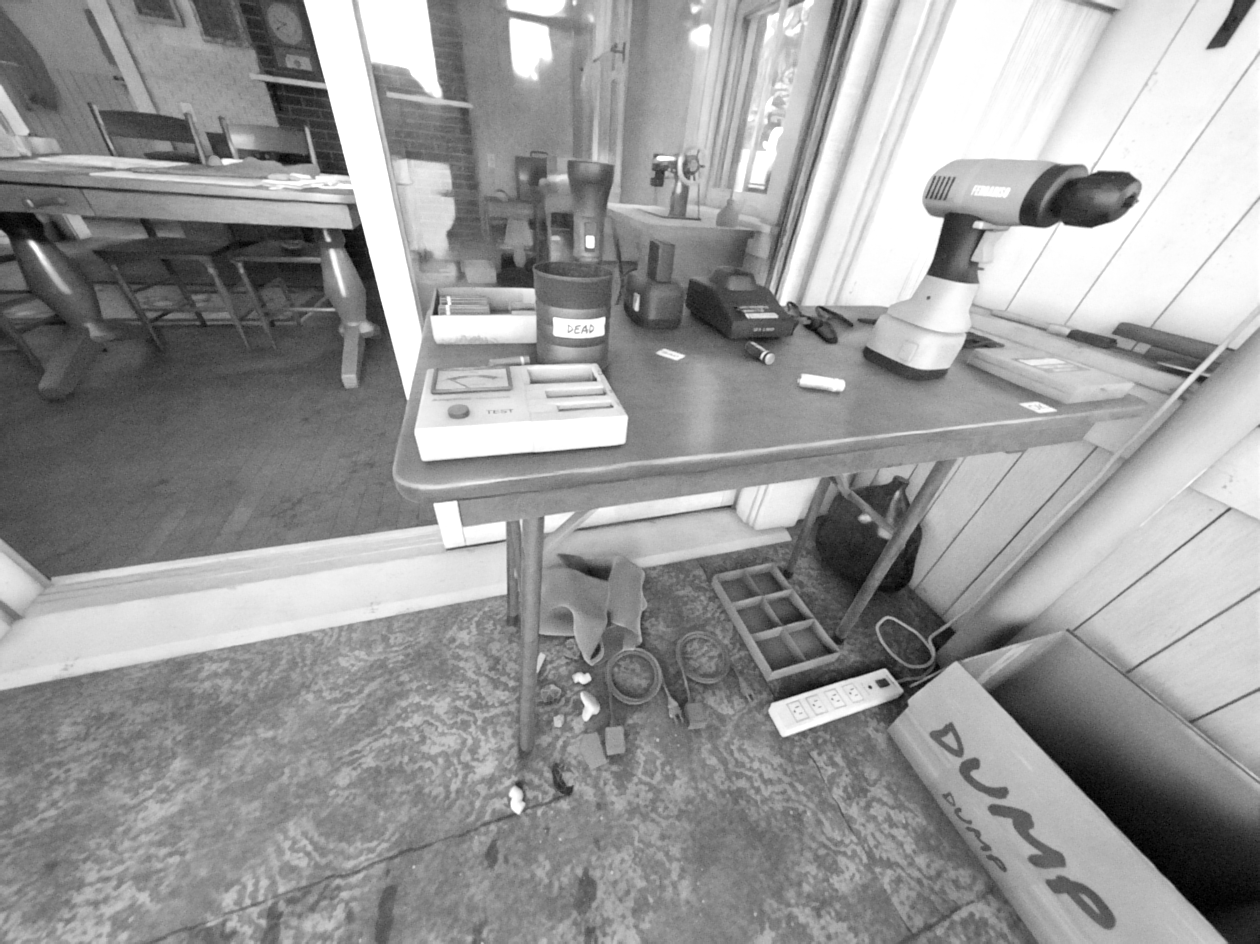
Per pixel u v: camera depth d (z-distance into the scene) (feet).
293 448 4.906
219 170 5.171
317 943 1.916
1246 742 2.194
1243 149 2.099
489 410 1.059
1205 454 1.979
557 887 2.122
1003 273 3.092
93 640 2.896
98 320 5.790
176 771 2.380
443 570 3.609
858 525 3.607
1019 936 2.119
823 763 2.674
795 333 2.170
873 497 3.578
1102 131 2.543
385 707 2.732
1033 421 1.543
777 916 2.103
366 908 2.013
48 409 5.145
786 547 4.233
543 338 1.486
